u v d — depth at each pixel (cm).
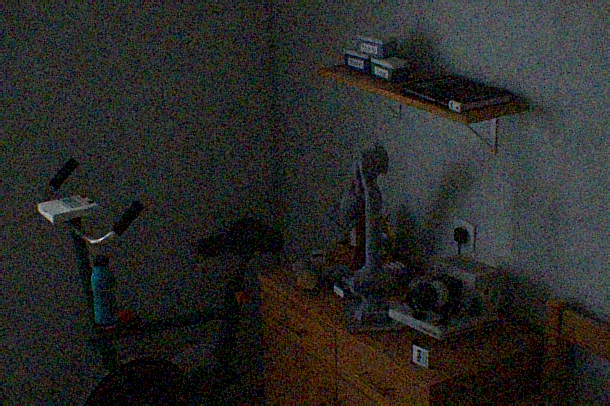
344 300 309.3
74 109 340.0
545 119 271.1
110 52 341.2
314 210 376.5
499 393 281.1
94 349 335.4
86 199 318.6
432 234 321.8
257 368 414.4
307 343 312.5
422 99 280.8
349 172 352.3
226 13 360.9
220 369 363.1
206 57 361.5
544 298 286.3
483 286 285.7
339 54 342.0
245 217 390.1
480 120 267.5
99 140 348.0
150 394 351.0
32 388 360.8
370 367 286.1
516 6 270.9
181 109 361.9
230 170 380.4
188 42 356.0
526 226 286.0
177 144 365.0
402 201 330.9
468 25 287.6
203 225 380.7
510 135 283.3
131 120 352.5
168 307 382.5
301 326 313.2
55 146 340.0
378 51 301.1
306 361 315.4
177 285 381.9
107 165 352.3
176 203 371.7
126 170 356.8
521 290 293.4
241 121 377.0
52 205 314.5
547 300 275.8
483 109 271.1
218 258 388.6
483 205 298.9
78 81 338.0
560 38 260.7
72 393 370.3
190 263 382.3
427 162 316.0
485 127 291.0
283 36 368.1
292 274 327.4
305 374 317.7
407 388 273.3
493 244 299.0
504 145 286.2
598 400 277.6
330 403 308.9
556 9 259.7
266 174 389.8
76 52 334.7
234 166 380.9
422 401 268.8
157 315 380.8
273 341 330.5
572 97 261.7
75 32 332.6
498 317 290.9
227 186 381.7
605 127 254.9
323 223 319.0
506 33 276.1
